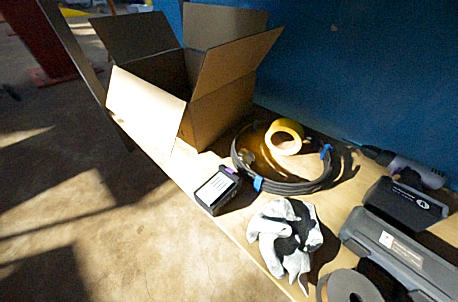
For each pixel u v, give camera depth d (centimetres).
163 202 73.3
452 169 49.6
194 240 62.7
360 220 38.0
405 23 41.8
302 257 32.5
